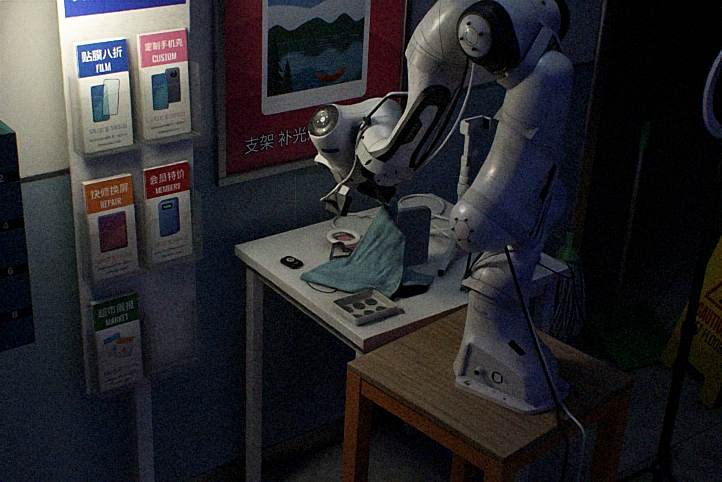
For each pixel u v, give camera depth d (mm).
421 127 2010
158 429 2733
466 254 2601
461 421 1966
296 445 3053
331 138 2105
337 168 2198
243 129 2533
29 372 2445
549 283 2541
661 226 4583
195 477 2869
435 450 3144
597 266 4228
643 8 7909
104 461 2669
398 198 2926
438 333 2236
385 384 2061
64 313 2440
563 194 1998
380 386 2069
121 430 2664
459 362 2079
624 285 4099
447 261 2510
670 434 2816
